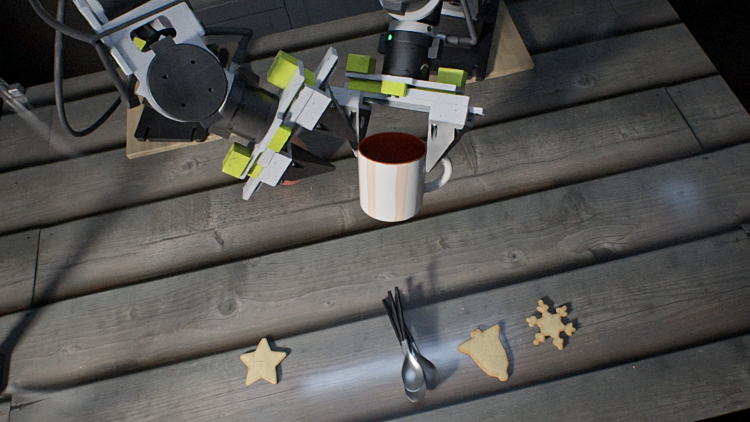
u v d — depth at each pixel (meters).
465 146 0.828
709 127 0.807
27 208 0.842
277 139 0.517
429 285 0.725
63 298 0.762
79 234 0.811
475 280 0.723
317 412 0.659
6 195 0.858
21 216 0.836
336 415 0.656
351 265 0.749
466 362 0.673
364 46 0.947
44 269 0.787
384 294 0.725
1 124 0.932
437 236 0.759
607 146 0.806
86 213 0.828
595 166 0.792
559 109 0.846
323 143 0.854
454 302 0.711
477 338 0.679
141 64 0.426
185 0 0.417
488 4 0.939
